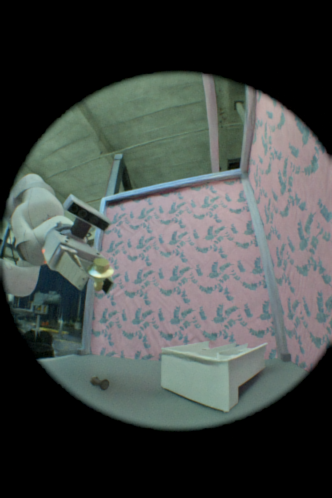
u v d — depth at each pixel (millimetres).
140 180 5257
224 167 4374
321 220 278
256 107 459
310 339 336
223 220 727
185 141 4002
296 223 379
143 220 837
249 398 273
